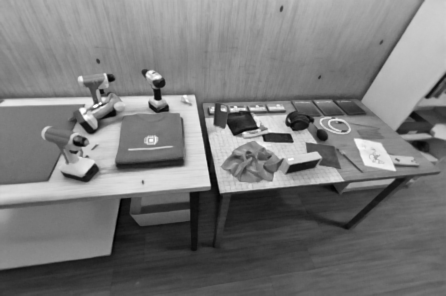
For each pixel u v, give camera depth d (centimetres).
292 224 161.0
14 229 138.9
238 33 111.3
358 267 142.1
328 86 143.8
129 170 86.3
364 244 153.6
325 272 138.6
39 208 150.3
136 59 112.6
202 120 147.6
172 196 170.9
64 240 136.1
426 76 114.4
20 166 83.6
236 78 129.2
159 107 112.1
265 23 109.9
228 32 110.2
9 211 147.3
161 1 96.7
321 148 111.2
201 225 155.7
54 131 68.7
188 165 90.3
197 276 132.1
